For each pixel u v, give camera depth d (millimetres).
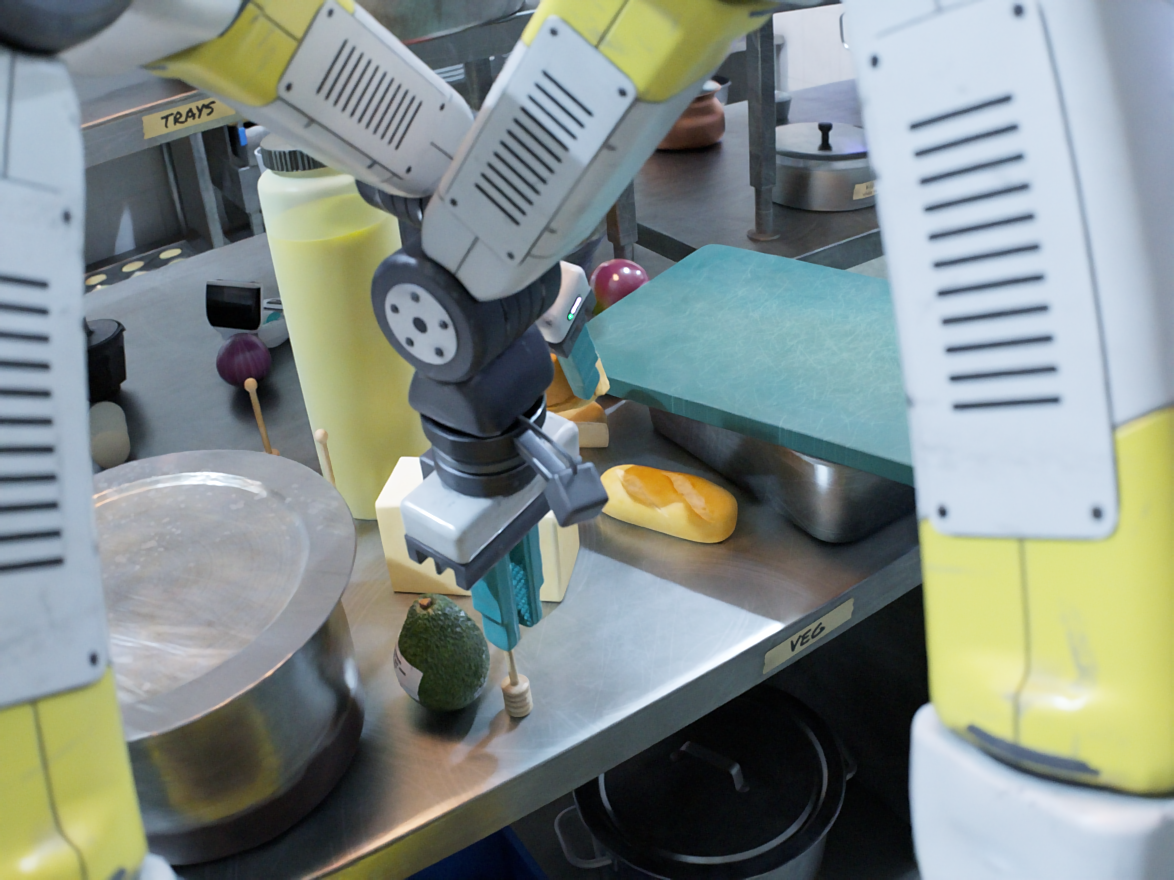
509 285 473
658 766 1267
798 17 3922
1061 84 215
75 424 255
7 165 234
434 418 563
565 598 861
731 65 4367
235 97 391
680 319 999
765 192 1432
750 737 1294
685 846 1162
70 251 256
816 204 1535
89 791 243
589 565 895
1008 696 245
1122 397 218
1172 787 220
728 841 1163
